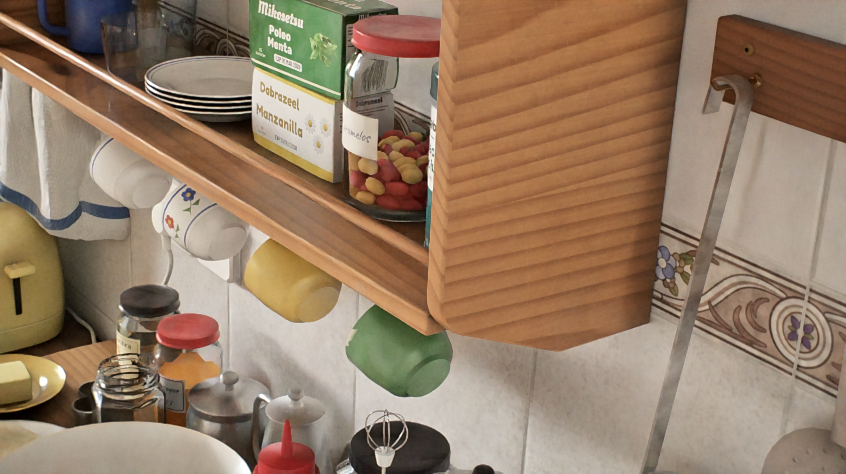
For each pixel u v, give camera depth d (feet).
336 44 3.591
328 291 4.000
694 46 3.113
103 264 6.094
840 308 2.930
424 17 3.548
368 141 3.416
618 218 3.196
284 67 3.789
